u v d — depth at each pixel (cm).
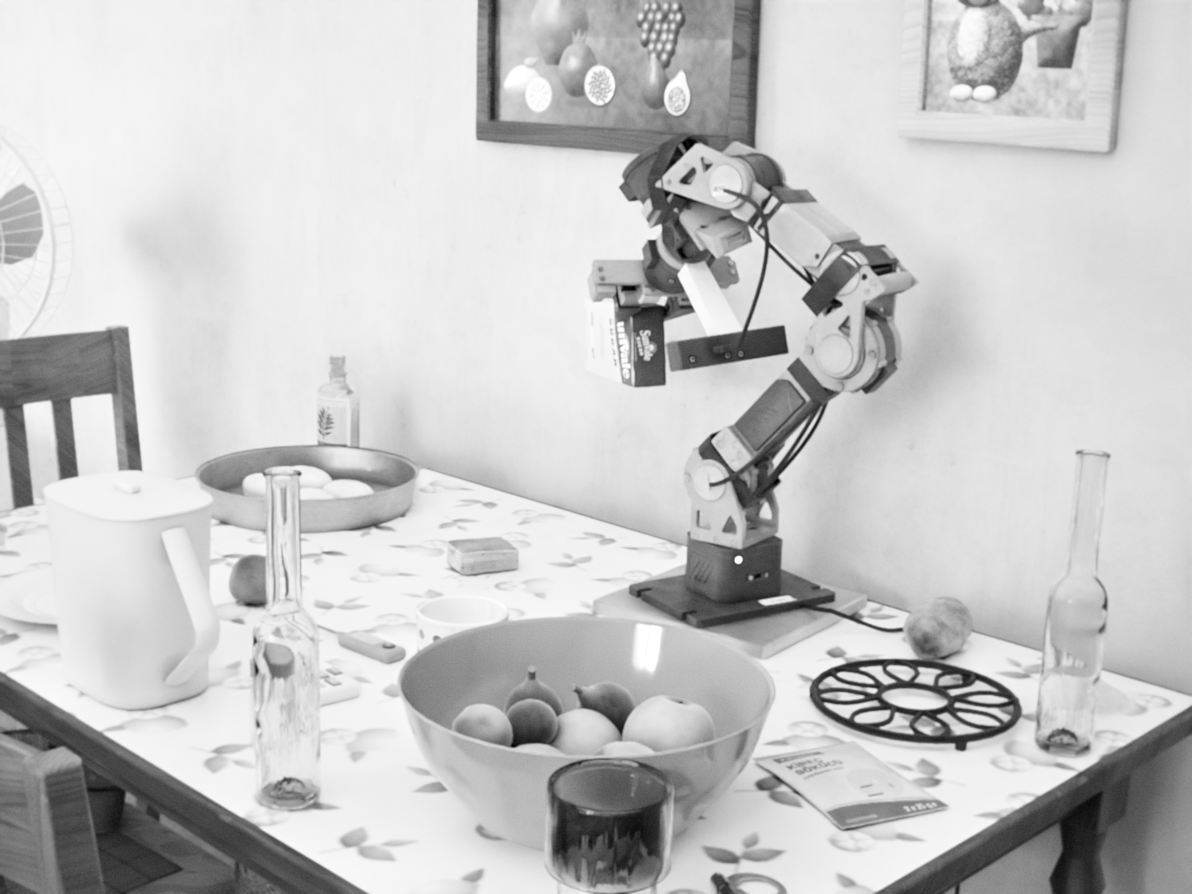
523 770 108.6
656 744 119.8
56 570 142.9
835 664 156.4
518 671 132.5
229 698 143.9
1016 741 139.4
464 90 217.3
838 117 175.9
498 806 111.7
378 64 229.1
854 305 152.5
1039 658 159.2
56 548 142.0
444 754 112.3
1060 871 152.8
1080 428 161.0
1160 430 155.0
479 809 114.1
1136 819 162.8
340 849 117.2
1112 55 150.9
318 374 250.0
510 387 219.5
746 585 166.2
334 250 242.6
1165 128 150.2
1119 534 159.7
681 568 179.8
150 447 289.3
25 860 99.6
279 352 256.5
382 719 140.5
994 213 164.2
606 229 202.7
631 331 177.7
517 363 217.8
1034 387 164.0
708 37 185.7
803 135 179.5
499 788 110.3
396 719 140.6
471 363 224.4
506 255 216.2
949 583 174.6
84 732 136.2
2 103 310.6
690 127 189.6
